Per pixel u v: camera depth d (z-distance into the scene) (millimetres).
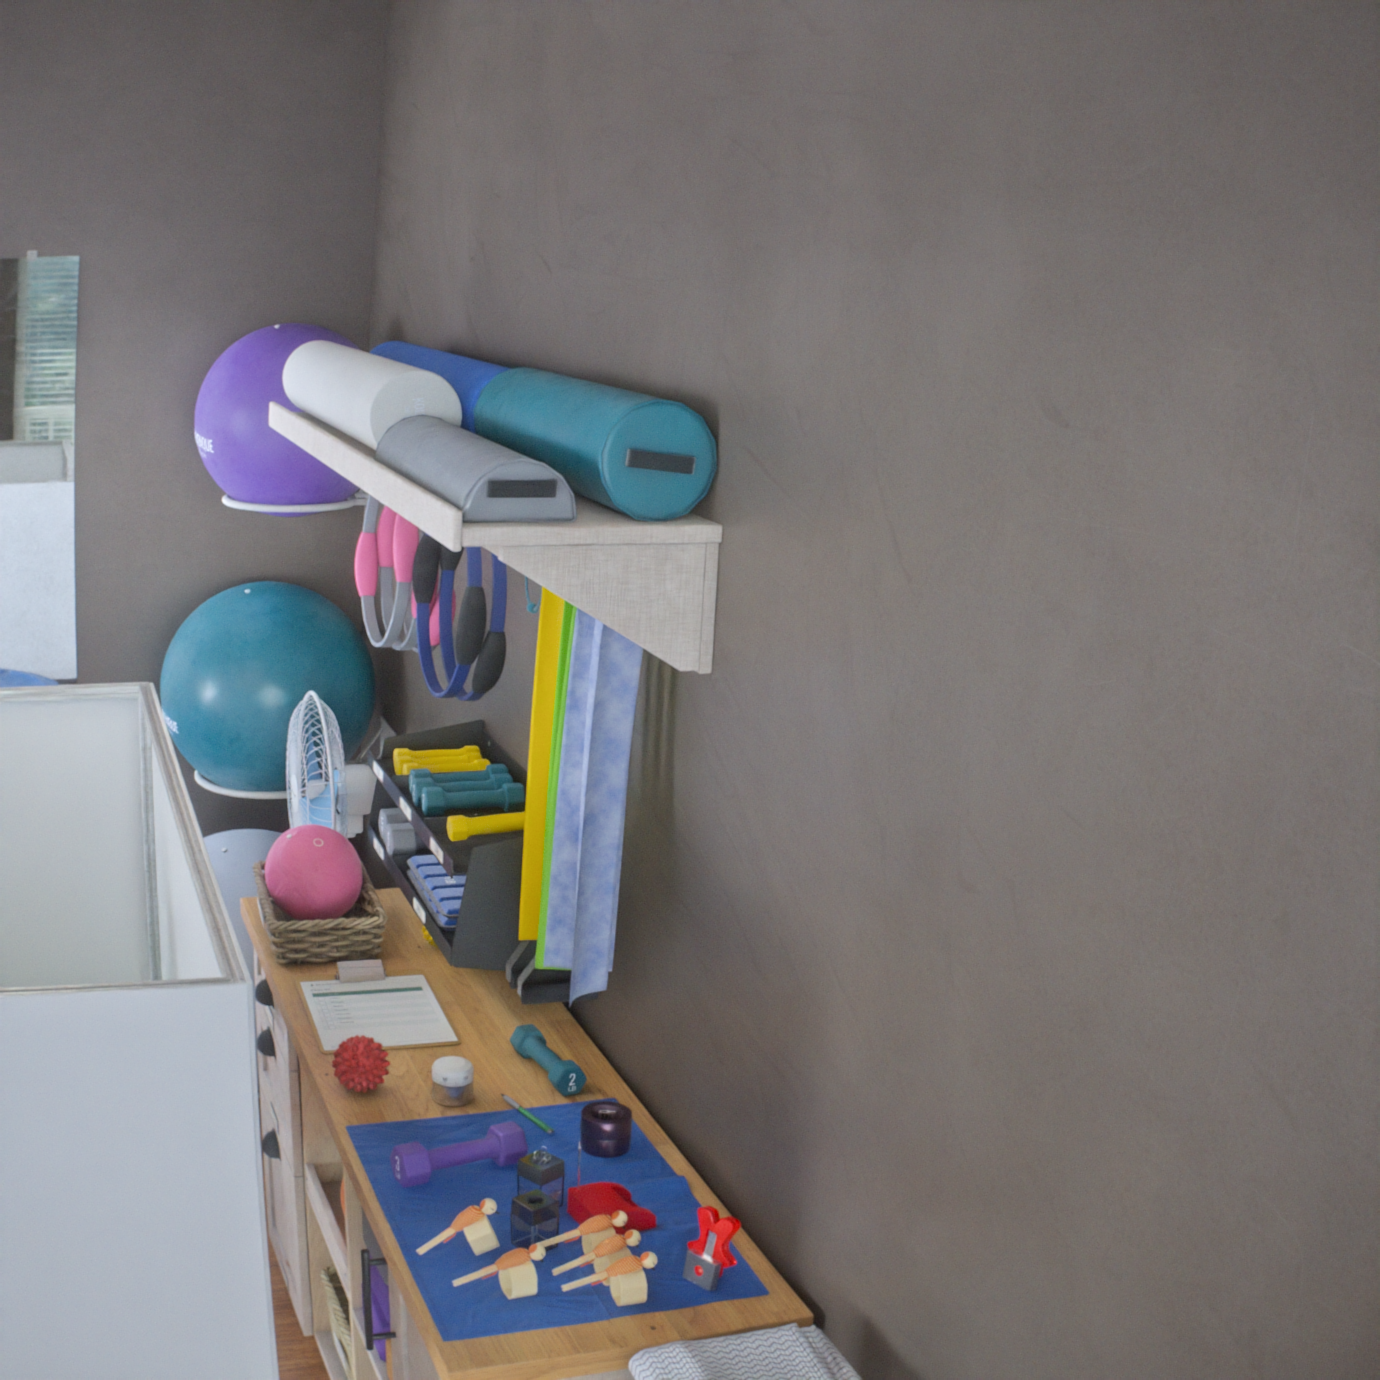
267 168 4188
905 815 1895
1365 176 1177
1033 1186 1666
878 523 1925
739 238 2236
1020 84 1602
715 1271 2145
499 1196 2359
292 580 4470
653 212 2516
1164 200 1412
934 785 1834
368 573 3713
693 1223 2314
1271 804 1330
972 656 1752
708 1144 2460
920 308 1813
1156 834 1475
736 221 2242
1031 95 1586
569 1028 2917
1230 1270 1371
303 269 4286
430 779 3141
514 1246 2232
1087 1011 1578
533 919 2747
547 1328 2050
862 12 1886
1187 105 1367
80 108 3978
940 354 1781
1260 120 1282
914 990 1887
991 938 1735
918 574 1848
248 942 3998
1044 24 1553
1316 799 1279
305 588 4142
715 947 2408
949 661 1795
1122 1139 1525
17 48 3876
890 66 1837
